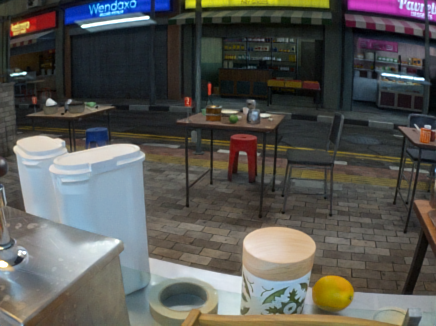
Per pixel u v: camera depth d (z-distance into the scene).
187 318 0.336
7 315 0.228
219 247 2.361
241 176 3.839
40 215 0.546
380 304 0.499
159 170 4.029
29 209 0.590
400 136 6.172
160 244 2.384
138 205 0.535
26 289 0.265
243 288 0.468
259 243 0.463
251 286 0.447
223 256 2.242
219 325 0.334
